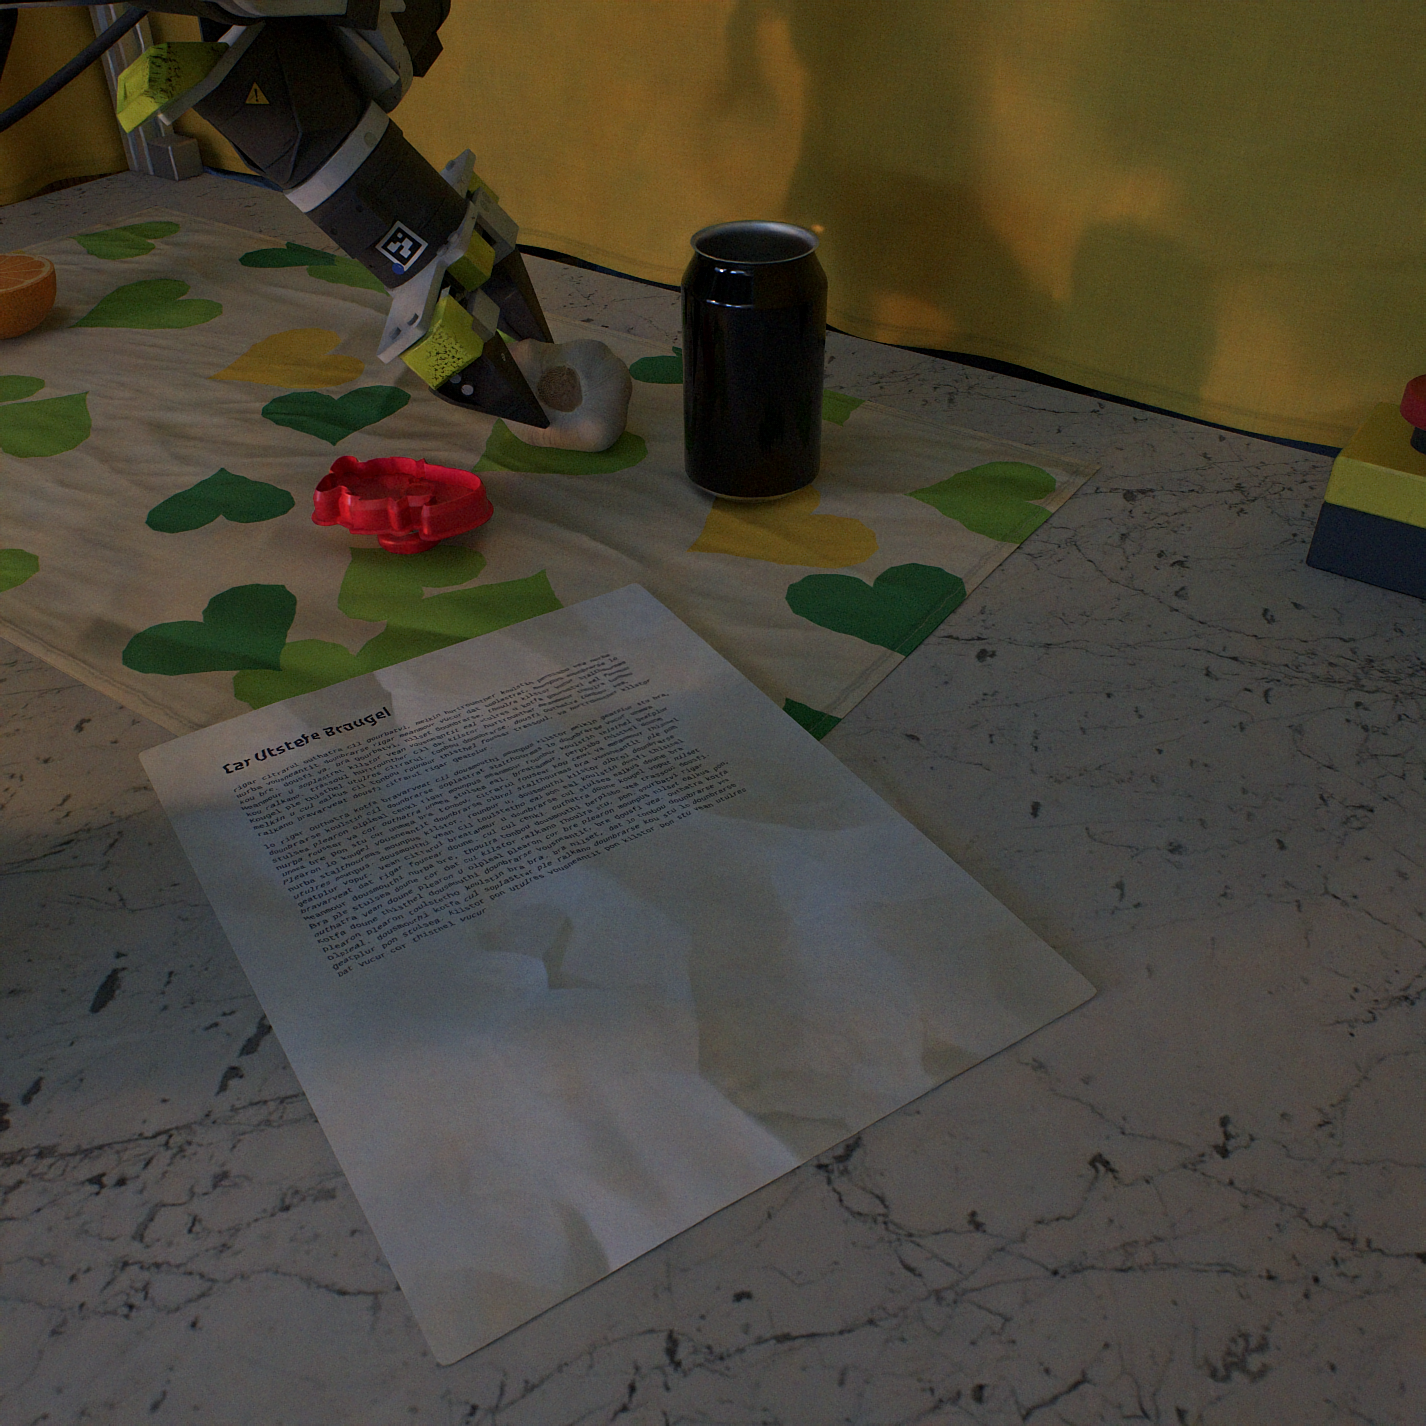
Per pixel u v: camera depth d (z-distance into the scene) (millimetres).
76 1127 388
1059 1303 343
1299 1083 395
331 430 736
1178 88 668
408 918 449
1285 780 502
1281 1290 346
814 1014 416
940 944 439
